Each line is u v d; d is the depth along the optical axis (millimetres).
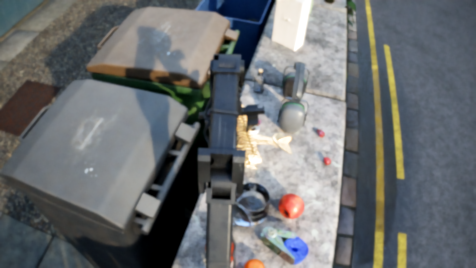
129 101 1152
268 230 913
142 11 1594
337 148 1183
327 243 941
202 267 878
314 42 1626
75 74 2854
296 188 1061
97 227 979
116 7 3690
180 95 1363
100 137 1038
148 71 1286
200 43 1403
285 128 1181
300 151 1163
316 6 1894
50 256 1751
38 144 1007
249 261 864
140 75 1308
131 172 970
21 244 1771
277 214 998
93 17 3534
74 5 3742
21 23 3471
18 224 1859
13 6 3248
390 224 2032
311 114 1288
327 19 1796
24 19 3533
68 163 964
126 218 896
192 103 1387
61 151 993
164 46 1379
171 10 1591
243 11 2443
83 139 1030
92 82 1218
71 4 3755
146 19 1532
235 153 622
